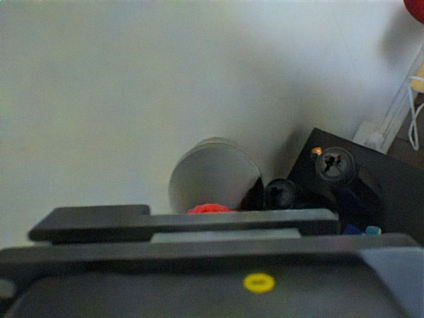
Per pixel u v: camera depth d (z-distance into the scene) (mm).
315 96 721
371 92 957
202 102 480
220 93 500
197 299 69
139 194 461
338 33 686
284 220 95
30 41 296
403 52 1021
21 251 83
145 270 79
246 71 524
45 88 320
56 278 78
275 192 395
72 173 375
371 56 856
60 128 346
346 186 395
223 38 461
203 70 457
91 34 331
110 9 335
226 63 484
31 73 306
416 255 78
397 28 909
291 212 100
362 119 990
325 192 566
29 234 95
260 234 92
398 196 508
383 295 68
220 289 72
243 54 503
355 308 65
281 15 532
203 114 491
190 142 495
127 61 370
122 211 105
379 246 79
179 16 396
